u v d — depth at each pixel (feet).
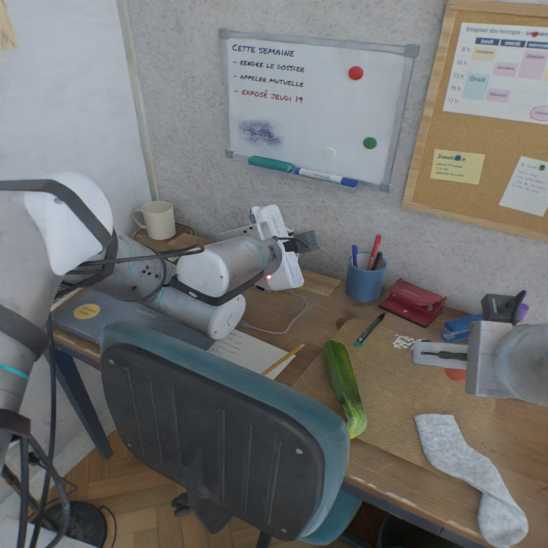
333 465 1.763
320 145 3.020
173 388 1.949
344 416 2.436
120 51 3.297
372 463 2.214
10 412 1.102
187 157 3.709
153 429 2.236
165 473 2.467
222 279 2.300
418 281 3.332
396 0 2.322
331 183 2.997
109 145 3.547
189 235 4.013
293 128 3.041
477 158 2.565
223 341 2.914
